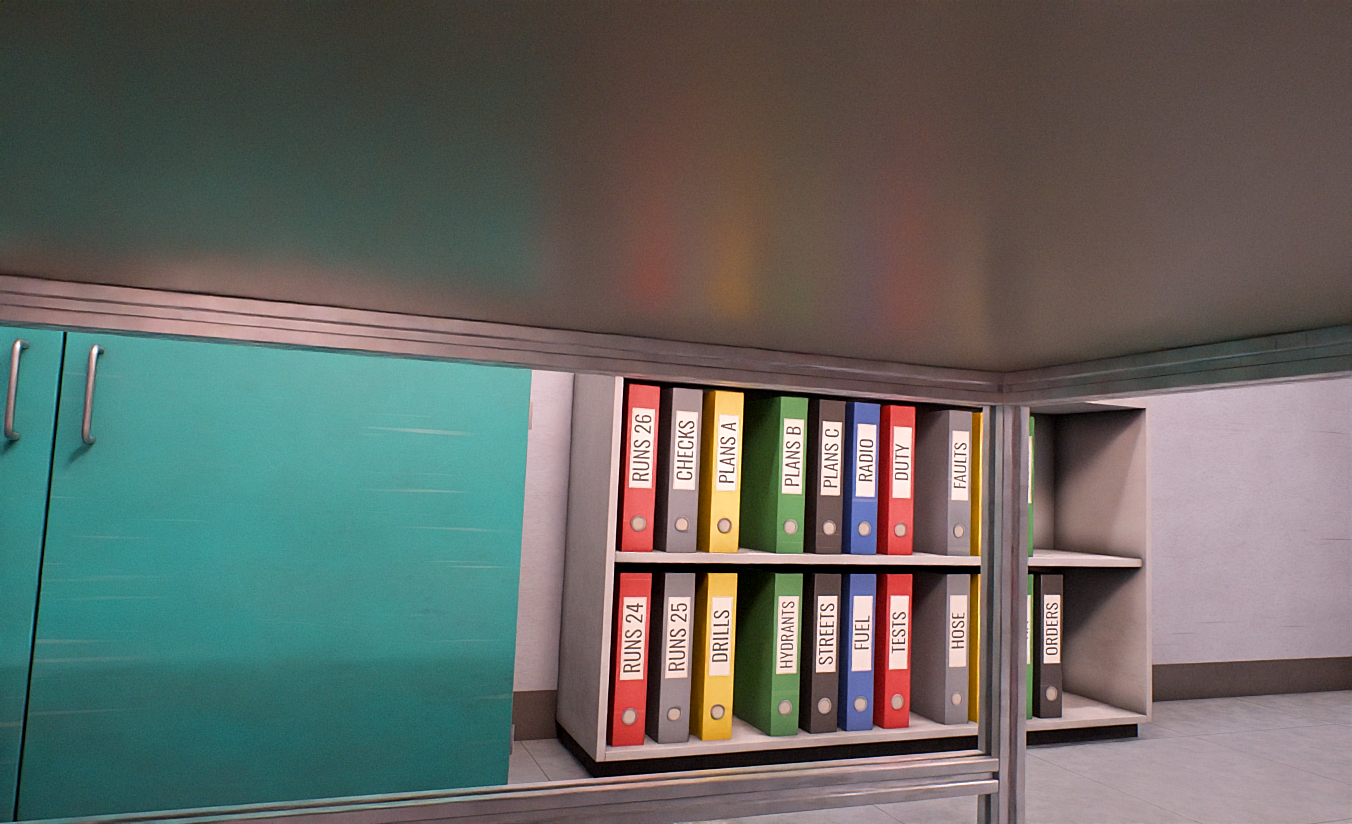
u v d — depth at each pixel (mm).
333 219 586
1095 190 472
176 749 1241
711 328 936
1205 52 323
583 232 592
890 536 1938
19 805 1174
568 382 1992
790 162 449
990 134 404
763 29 320
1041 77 348
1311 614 2781
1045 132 400
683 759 1739
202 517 1270
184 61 364
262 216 585
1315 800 1732
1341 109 364
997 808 1133
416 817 894
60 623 1203
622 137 426
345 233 619
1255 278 639
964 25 311
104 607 1222
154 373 1260
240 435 1294
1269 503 2747
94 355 1203
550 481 1964
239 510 1288
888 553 1934
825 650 1862
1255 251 572
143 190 539
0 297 810
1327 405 2868
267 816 850
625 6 308
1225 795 1739
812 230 566
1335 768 1953
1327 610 2807
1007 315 806
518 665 1914
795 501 1862
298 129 432
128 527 1237
